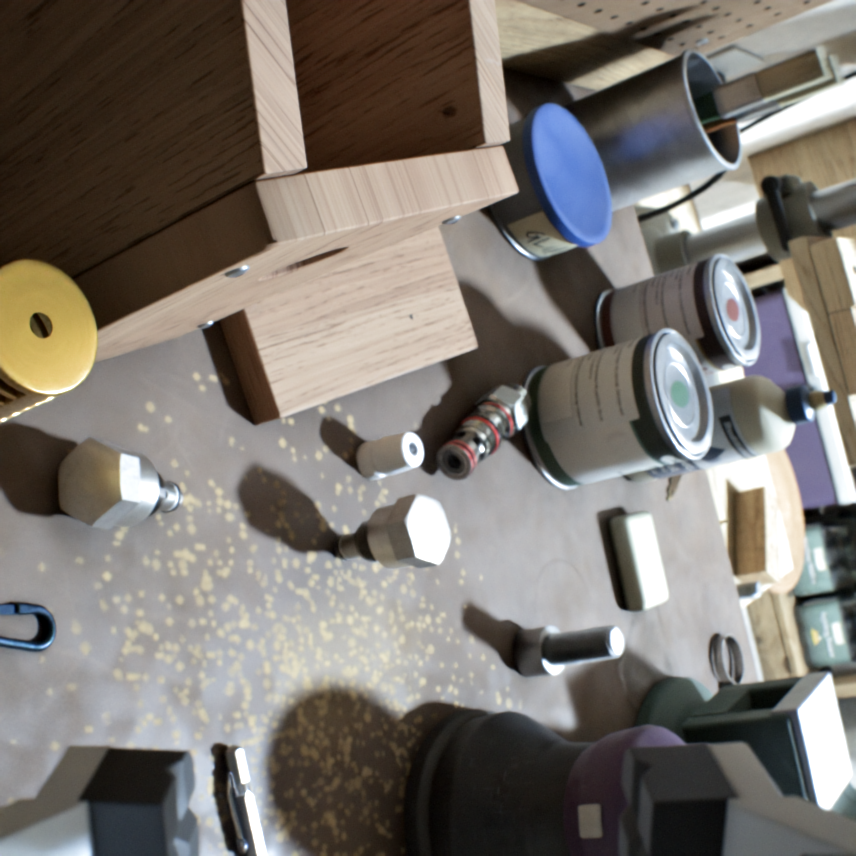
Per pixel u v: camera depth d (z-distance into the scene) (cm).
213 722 49.8
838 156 152.1
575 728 72.8
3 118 35.1
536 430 74.8
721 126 87.7
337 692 56.4
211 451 53.4
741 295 86.7
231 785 49.0
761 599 320.2
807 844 10.7
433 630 63.6
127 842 11.7
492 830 56.0
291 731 53.4
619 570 81.2
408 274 65.8
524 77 87.4
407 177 36.0
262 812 50.8
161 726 47.6
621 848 13.4
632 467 73.7
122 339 42.1
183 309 39.2
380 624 60.2
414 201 36.0
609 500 82.9
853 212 118.4
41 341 31.4
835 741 76.9
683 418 72.8
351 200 33.4
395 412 65.2
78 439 47.5
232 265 31.6
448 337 67.6
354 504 60.6
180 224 32.1
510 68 85.1
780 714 72.9
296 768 53.1
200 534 51.7
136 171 32.5
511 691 68.1
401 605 61.9
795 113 138.5
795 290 158.9
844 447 105.3
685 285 82.8
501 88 40.4
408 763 59.4
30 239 35.9
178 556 50.4
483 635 67.1
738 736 74.4
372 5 40.4
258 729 51.8
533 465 75.6
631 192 88.2
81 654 45.2
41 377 31.2
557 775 56.3
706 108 84.0
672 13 79.9
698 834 11.8
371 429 63.1
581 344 84.7
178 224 32.2
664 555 88.1
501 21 74.4
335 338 59.4
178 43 30.3
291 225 31.0
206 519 52.2
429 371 68.7
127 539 48.4
